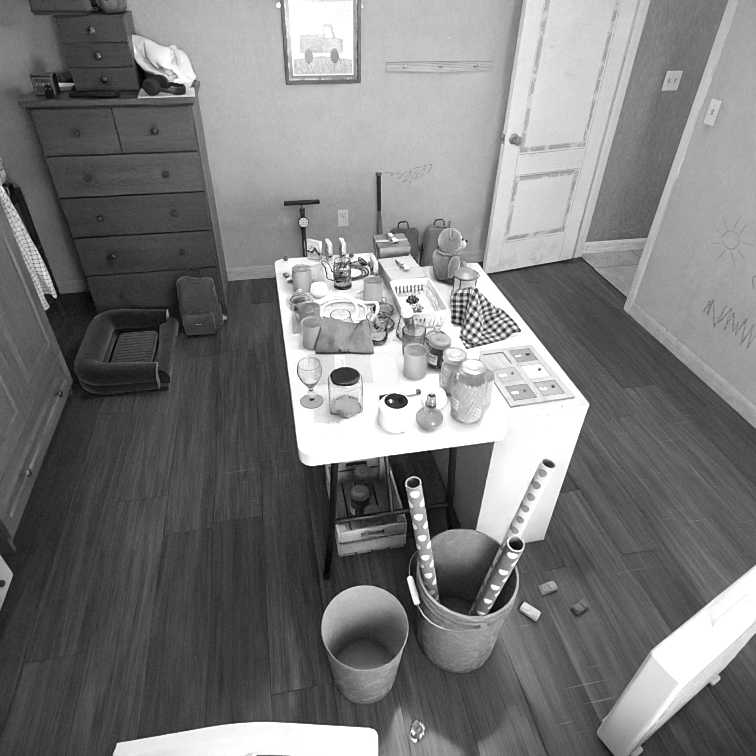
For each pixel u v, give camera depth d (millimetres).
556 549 2093
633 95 3591
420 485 1352
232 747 825
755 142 2510
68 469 2379
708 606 1374
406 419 1509
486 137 3565
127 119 2679
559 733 1592
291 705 1640
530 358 1879
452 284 2322
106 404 2729
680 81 3597
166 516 2188
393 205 3718
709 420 2704
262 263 3782
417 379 1719
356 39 3079
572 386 1773
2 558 1871
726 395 2815
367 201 3665
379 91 3271
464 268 2086
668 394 2865
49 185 3222
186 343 3171
